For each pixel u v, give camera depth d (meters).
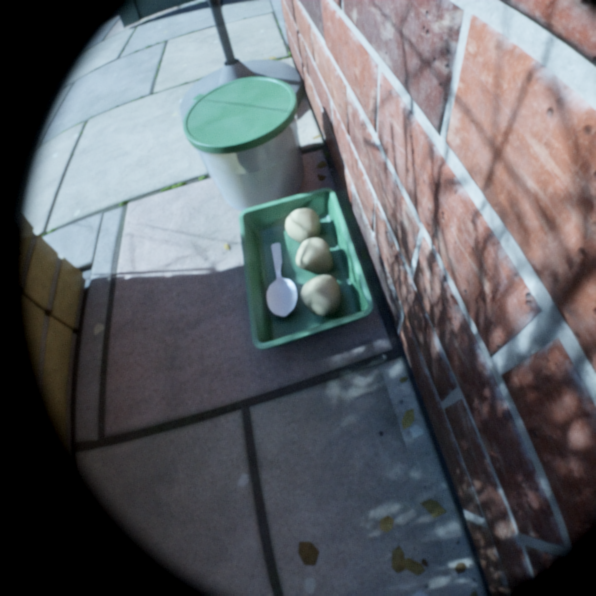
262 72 0.749
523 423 0.159
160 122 0.749
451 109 0.160
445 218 0.194
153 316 0.466
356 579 0.294
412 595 0.282
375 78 0.255
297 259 0.453
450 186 0.177
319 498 0.338
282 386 0.410
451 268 0.205
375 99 0.270
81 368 0.420
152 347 0.439
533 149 0.107
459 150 0.158
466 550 0.304
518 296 0.140
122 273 0.510
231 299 0.478
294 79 0.752
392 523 0.322
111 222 0.577
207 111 0.485
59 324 0.409
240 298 0.479
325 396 0.399
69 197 0.624
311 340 0.441
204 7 1.260
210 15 1.182
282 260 0.505
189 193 0.604
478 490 0.254
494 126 0.125
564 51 0.084
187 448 0.367
